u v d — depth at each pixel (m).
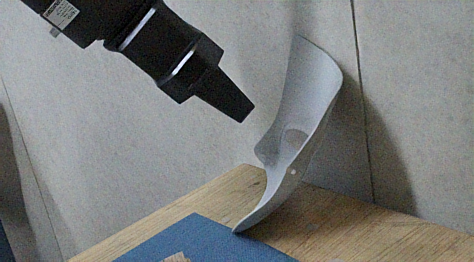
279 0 0.578
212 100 0.518
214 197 0.620
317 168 0.629
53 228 1.368
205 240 0.545
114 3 0.450
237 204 0.598
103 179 1.055
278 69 0.616
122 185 1.005
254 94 0.659
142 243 0.559
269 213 0.513
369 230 0.518
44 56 1.042
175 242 0.551
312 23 0.558
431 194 0.531
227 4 0.636
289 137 0.643
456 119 0.484
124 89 0.875
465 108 0.474
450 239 0.487
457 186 0.507
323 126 0.504
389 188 0.565
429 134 0.508
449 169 0.507
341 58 0.548
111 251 0.559
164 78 0.467
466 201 0.507
